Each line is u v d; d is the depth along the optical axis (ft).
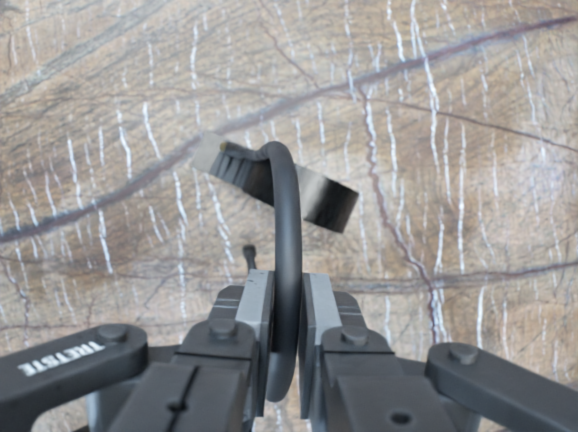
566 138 1.461
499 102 1.420
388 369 0.220
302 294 0.376
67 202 1.314
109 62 1.283
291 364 0.382
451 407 0.218
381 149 1.395
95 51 1.275
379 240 1.426
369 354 0.235
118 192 1.327
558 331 1.542
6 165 1.281
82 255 1.335
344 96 1.366
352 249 1.420
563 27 1.418
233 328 0.248
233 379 0.175
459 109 1.408
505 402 0.190
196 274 1.378
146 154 1.324
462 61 1.392
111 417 0.221
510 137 1.437
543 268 1.504
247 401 0.249
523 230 1.478
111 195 1.326
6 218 1.298
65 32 1.258
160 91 1.309
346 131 1.378
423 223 1.435
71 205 1.316
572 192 1.486
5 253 1.308
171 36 1.294
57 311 1.345
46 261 1.325
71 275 1.338
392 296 1.451
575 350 1.563
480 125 1.421
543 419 0.173
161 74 1.303
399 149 1.401
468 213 1.448
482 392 0.201
